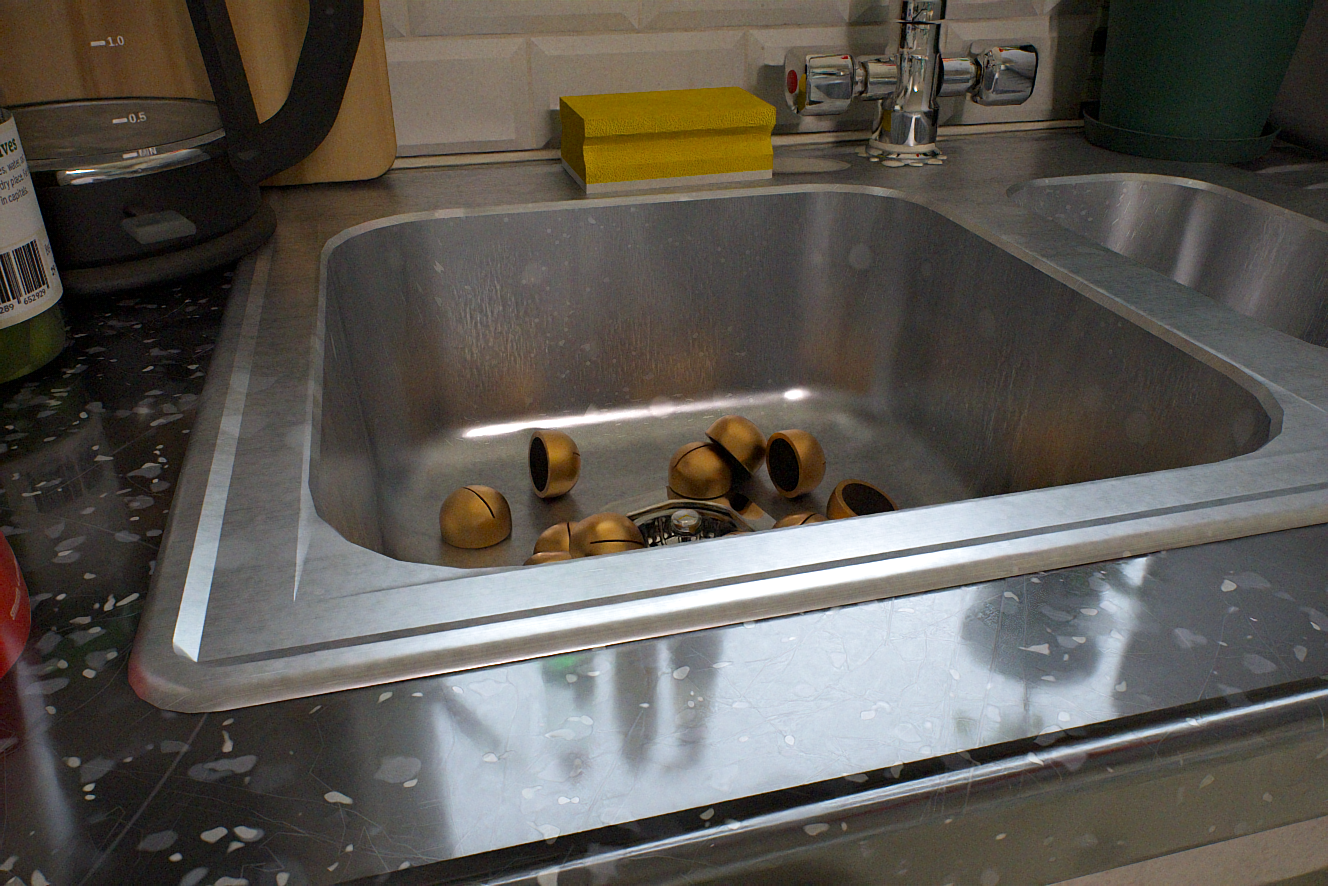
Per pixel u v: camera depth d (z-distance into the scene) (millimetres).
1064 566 295
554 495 615
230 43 498
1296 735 242
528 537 588
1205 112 694
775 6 717
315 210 601
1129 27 702
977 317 581
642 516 621
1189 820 245
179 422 373
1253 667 258
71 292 467
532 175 672
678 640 267
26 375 408
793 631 270
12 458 350
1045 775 228
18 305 386
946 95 700
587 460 661
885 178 667
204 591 280
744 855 211
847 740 236
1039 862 237
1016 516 314
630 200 629
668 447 676
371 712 244
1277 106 772
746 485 640
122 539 307
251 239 521
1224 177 670
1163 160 710
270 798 221
